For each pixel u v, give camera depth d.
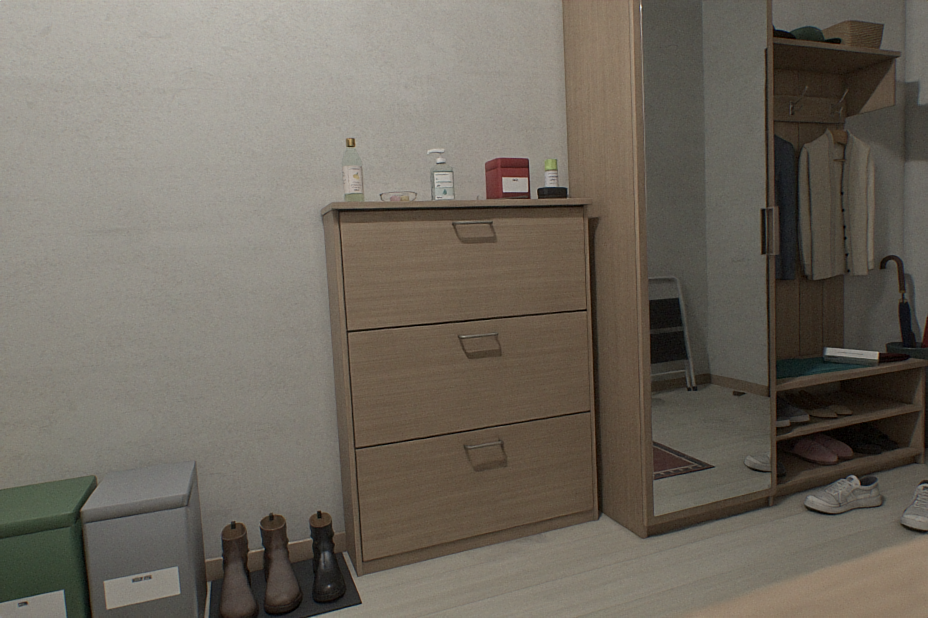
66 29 1.714
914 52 2.929
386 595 1.795
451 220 1.945
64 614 1.483
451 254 1.952
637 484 2.066
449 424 1.985
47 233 1.726
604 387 2.207
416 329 1.924
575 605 1.694
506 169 2.059
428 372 1.947
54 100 1.714
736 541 2.012
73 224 1.748
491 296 2.012
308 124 1.968
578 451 2.172
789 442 2.783
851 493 2.203
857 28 2.512
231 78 1.876
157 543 1.548
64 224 1.740
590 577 1.836
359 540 1.902
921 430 2.592
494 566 1.931
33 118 1.698
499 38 2.191
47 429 1.755
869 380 2.789
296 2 1.932
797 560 1.872
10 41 1.669
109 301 1.793
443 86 2.125
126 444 1.832
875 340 3.011
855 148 2.763
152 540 1.544
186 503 1.570
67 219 1.742
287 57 1.932
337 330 1.897
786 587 0.331
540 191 2.083
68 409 1.771
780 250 2.648
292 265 1.976
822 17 2.754
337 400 2.013
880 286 3.001
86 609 1.523
